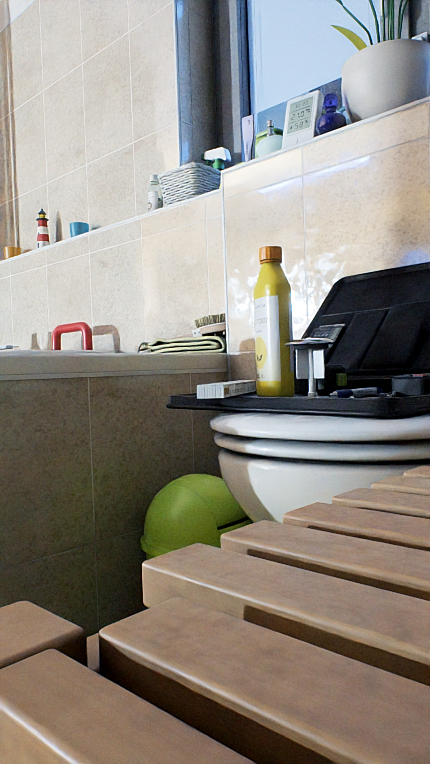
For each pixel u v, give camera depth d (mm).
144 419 1123
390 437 526
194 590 157
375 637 120
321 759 88
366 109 1107
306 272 1144
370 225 1045
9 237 2360
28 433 946
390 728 89
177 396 795
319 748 88
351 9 1470
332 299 1059
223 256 1293
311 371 698
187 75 1683
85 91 1958
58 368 987
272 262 760
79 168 2002
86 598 1024
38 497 958
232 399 711
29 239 2252
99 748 87
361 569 161
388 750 84
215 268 1433
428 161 967
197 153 1711
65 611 993
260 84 1679
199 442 1233
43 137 2151
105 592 1054
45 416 968
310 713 94
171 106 1674
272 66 1647
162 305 1574
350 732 88
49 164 2131
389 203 1018
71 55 2005
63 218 2083
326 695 98
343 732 88
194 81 1704
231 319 1284
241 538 192
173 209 1527
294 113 1211
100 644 127
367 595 141
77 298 1851
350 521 208
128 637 123
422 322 824
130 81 1795
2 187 2381
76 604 1009
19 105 2260
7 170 2347
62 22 2033
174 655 114
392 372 824
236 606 146
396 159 1006
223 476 674
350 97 1127
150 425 1134
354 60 1103
